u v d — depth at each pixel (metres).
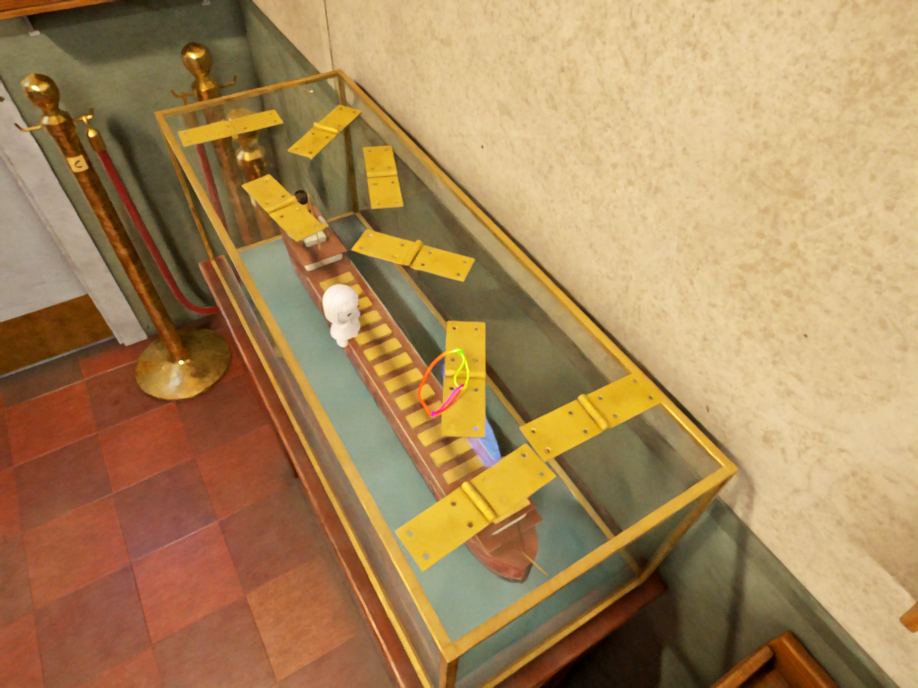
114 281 1.808
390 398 0.795
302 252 0.942
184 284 1.958
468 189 0.812
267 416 1.834
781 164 0.406
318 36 1.086
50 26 1.313
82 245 1.681
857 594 0.494
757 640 0.639
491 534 0.652
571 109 0.569
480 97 0.698
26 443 1.748
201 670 1.381
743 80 0.406
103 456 1.729
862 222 0.374
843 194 0.378
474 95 0.707
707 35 0.417
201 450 1.751
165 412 1.832
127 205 1.483
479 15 0.638
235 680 1.370
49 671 1.370
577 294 0.681
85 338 1.946
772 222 0.429
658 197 0.516
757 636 0.636
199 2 1.435
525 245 0.739
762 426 0.514
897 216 0.355
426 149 0.877
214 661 1.394
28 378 1.898
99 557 1.541
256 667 1.389
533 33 0.574
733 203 0.452
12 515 1.606
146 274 1.642
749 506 0.568
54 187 1.538
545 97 0.595
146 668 1.380
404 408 0.780
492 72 0.658
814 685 0.562
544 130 0.617
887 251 0.368
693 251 0.505
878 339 0.395
